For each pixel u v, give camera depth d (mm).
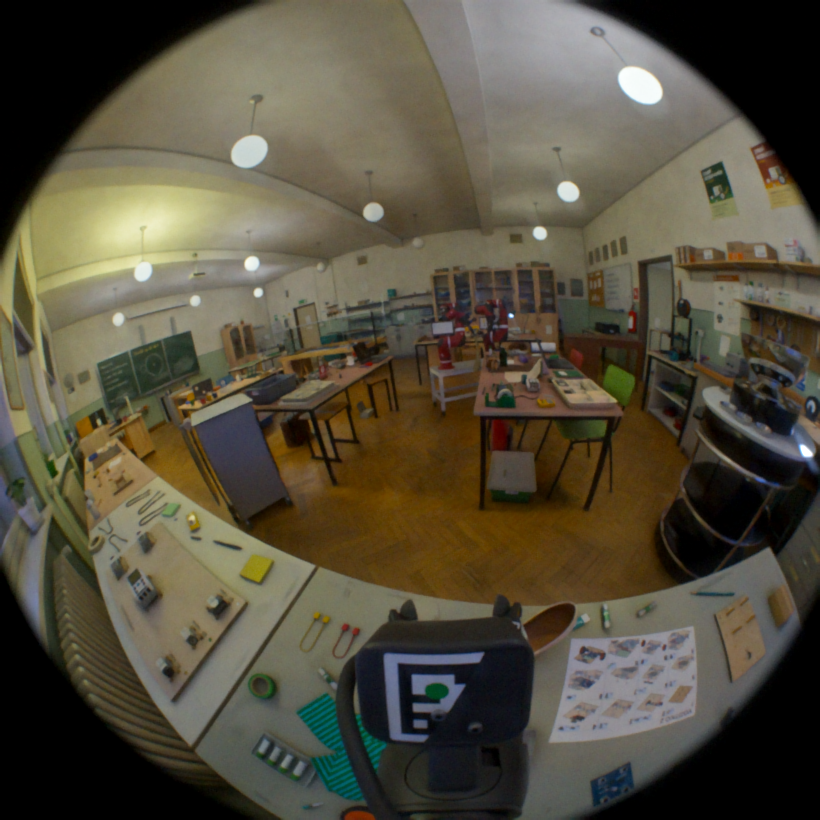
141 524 552
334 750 117
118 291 2186
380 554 1302
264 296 7573
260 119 806
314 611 397
